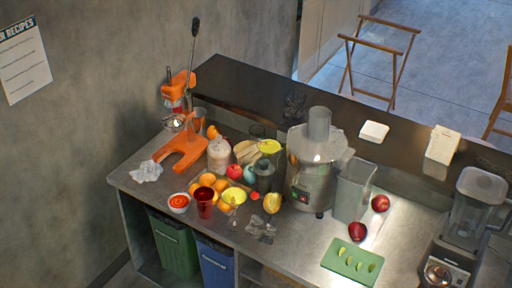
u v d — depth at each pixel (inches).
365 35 210.93
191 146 100.10
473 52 201.49
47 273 99.96
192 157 97.66
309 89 104.05
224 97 101.55
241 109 98.63
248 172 92.00
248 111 98.13
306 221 87.57
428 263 76.36
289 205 90.35
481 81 185.77
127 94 101.63
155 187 93.32
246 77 107.14
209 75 107.55
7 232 87.43
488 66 193.68
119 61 96.31
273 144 92.28
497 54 200.55
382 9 229.44
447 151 86.71
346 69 163.63
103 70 93.52
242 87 104.30
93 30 88.03
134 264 113.74
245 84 105.15
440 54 200.01
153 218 103.87
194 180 93.90
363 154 89.05
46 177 90.72
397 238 85.00
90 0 85.14
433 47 204.10
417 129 94.55
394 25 155.10
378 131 92.09
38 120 84.64
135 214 106.94
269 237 83.08
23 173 85.88
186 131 103.62
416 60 196.36
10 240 88.66
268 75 107.83
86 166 98.74
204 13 114.47
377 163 87.68
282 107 99.25
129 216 105.30
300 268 80.21
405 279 78.90
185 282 113.02
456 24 219.33
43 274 99.06
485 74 189.38
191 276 112.98
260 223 85.69
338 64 193.45
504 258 82.16
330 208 89.92
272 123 96.09
